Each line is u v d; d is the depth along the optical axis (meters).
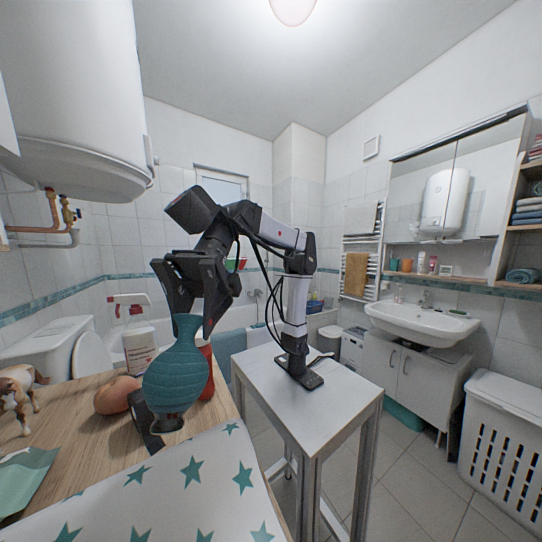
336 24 1.058
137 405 0.355
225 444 0.288
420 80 1.329
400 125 1.464
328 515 0.788
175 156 1.734
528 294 1.006
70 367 0.709
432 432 1.293
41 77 0.511
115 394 0.396
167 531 0.217
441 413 1.125
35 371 0.445
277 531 0.230
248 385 0.605
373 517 0.878
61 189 0.678
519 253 1.020
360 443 0.592
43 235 0.870
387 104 1.531
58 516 0.204
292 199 1.988
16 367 0.386
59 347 0.647
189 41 1.148
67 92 0.542
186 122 1.737
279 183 2.146
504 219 0.883
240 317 2.259
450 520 0.869
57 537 0.193
